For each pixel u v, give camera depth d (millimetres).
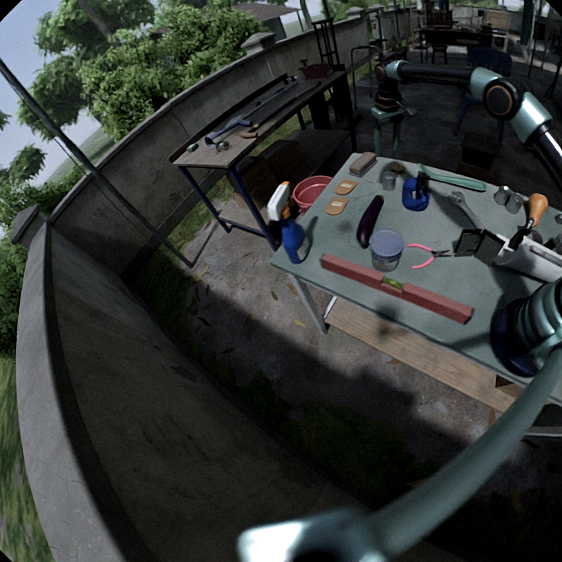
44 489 211
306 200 1735
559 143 156
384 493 818
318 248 685
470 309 413
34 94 5444
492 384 758
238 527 335
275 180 1749
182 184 2302
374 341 1051
